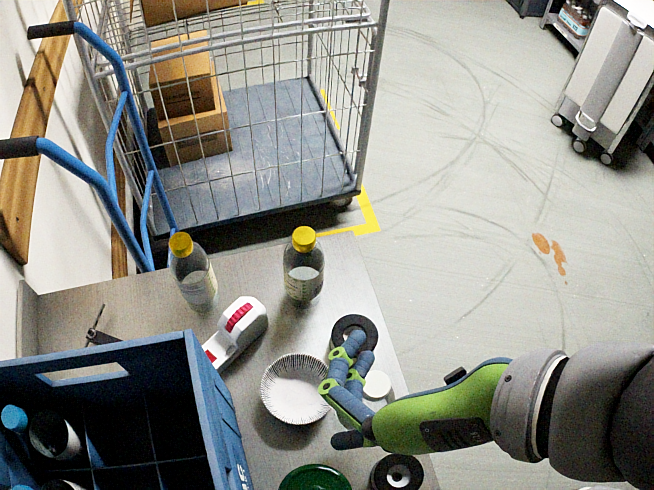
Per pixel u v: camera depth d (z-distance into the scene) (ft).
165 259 5.350
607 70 5.689
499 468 4.569
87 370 2.183
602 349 0.636
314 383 2.218
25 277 2.388
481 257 6.038
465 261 5.996
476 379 0.792
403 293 5.722
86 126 4.208
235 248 5.955
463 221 6.331
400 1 9.487
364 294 2.508
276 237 6.067
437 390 0.876
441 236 6.184
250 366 2.270
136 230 5.840
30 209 2.495
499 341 5.413
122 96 3.064
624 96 5.756
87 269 3.644
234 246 5.970
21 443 1.513
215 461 1.220
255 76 7.770
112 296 2.422
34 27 2.389
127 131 6.298
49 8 3.108
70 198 3.492
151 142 6.118
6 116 2.332
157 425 1.834
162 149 6.052
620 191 6.850
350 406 1.024
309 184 5.814
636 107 5.946
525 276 5.909
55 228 3.049
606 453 0.594
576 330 5.499
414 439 0.864
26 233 2.385
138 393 1.805
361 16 3.670
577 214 6.517
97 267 3.944
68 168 2.100
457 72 8.130
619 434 0.548
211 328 2.365
